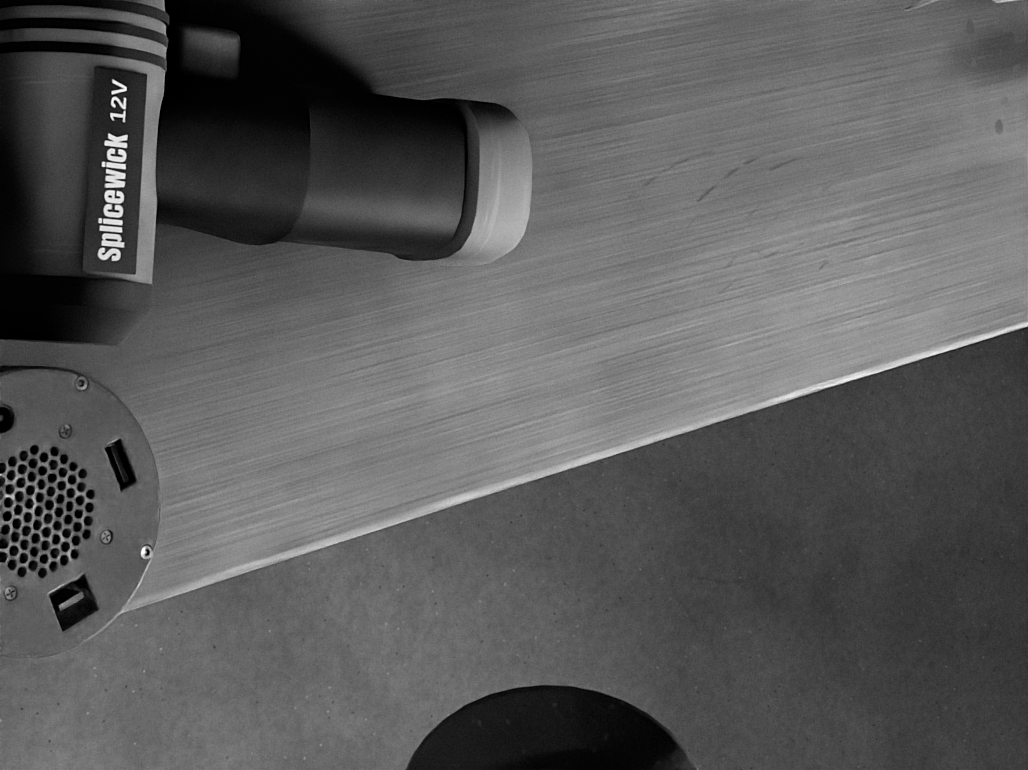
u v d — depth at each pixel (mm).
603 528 2019
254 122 708
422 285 804
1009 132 988
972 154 974
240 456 756
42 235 666
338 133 722
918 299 949
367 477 785
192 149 695
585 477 2012
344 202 722
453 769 183
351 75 792
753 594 2117
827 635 2167
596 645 2006
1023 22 997
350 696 1854
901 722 2214
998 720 2291
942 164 963
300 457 770
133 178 675
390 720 1875
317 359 776
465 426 811
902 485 2239
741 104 899
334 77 788
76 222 667
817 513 2171
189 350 747
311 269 777
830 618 2171
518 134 761
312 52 783
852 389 2210
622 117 863
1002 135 985
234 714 1790
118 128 673
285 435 767
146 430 736
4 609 612
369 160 727
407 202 736
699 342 878
